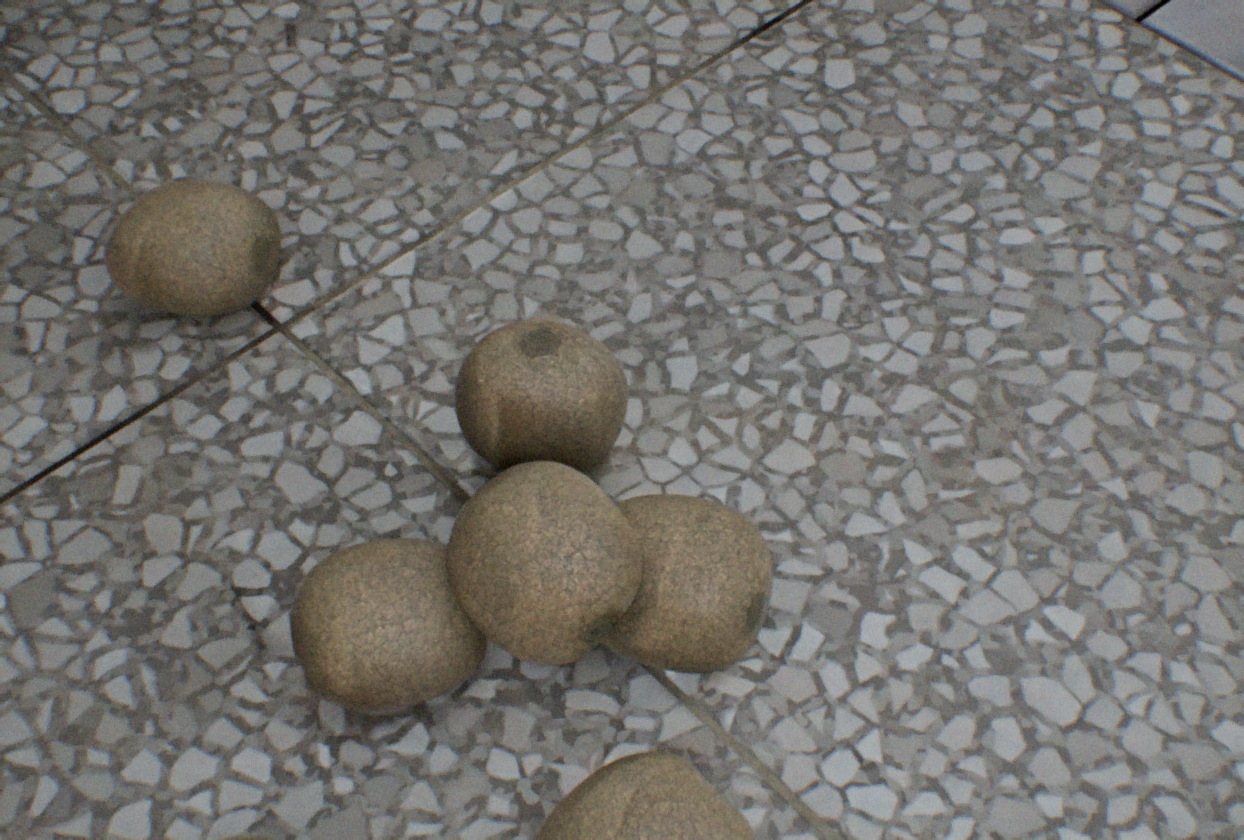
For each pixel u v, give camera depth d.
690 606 0.419
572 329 0.462
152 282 0.499
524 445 0.457
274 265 0.518
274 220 0.519
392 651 0.416
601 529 0.402
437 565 0.430
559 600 0.398
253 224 0.505
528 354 0.451
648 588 0.423
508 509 0.405
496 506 0.407
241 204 0.505
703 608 0.419
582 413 0.451
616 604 0.403
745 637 0.429
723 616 0.421
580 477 0.414
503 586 0.402
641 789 0.388
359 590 0.421
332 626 0.418
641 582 0.424
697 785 0.393
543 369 0.449
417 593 0.422
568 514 0.401
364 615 0.418
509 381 0.448
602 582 0.398
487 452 0.466
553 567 0.397
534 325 0.460
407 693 0.421
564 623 0.401
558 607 0.398
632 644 0.430
